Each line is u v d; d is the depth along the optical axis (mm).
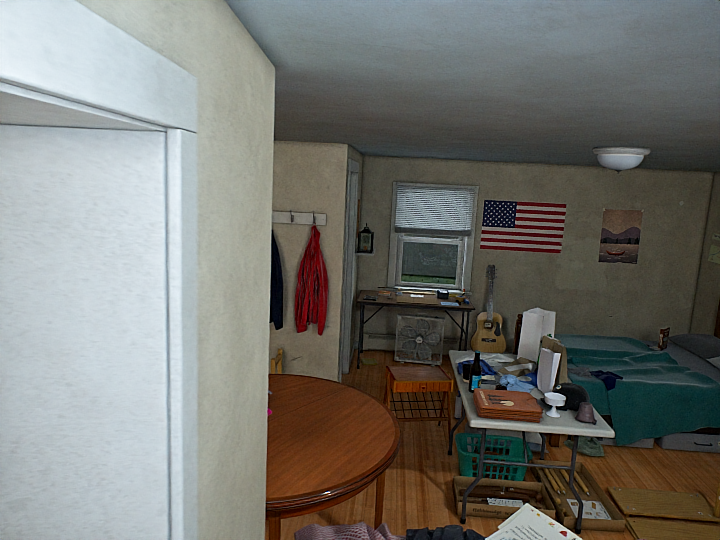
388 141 3689
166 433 678
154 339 658
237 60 952
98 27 421
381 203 6013
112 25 444
